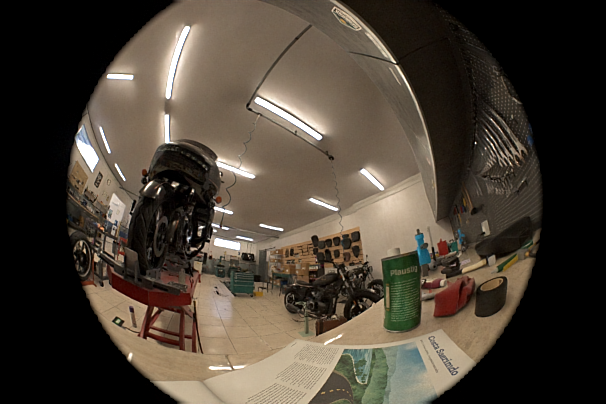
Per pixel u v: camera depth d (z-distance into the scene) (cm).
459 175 79.8
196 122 161.3
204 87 113.9
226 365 6.8
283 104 161.8
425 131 51.0
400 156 241.7
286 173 300.9
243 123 183.2
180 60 59.7
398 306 17.0
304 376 7.2
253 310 225.2
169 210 74.5
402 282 18.8
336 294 195.3
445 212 175.5
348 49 52.6
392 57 23.3
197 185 92.8
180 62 62.5
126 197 311.6
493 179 23.2
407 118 72.7
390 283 20.8
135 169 206.1
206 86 113.6
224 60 88.6
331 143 227.5
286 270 533.9
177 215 77.7
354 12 10.7
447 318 9.4
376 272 311.5
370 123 184.2
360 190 365.4
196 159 89.6
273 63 102.4
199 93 119.2
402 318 15.1
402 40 16.1
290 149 239.9
